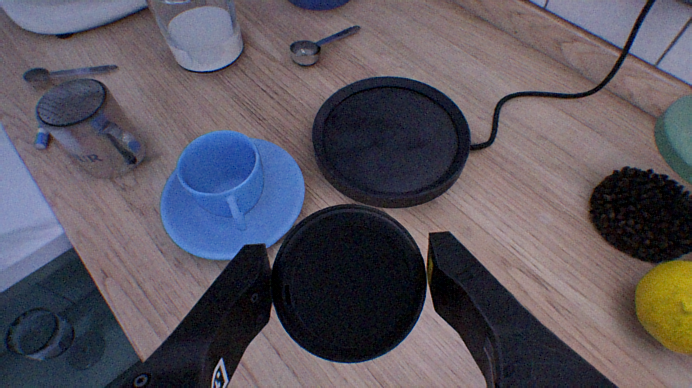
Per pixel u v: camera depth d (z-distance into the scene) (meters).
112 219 0.433
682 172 0.312
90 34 0.596
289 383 0.348
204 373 0.125
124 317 0.379
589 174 0.458
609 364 0.354
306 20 0.609
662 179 0.423
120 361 0.735
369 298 0.162
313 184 0.455
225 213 0.390
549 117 0.504
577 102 0.516
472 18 0.608
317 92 0.530
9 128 0.502
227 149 0.417
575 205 0.438
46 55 0.572
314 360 0.358
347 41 0.583
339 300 0.160
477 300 0.137
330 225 0.161
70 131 0.391
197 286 0.394
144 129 0.499
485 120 0.502
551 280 0.394
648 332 0.344
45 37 0.593
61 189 0.454
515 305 0.134
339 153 0.457
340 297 0.160
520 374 0.115
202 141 0.397
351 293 0.161
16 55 0.573
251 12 0.620
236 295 0.146
